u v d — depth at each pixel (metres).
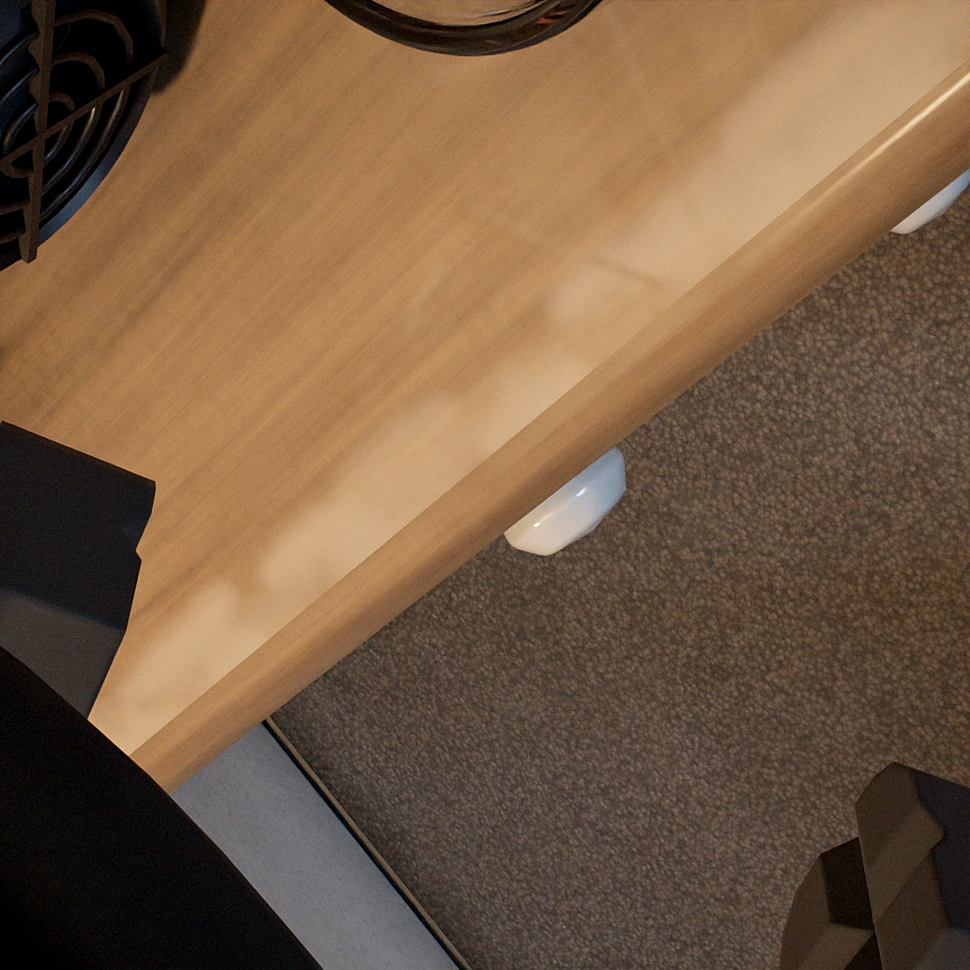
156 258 0.438
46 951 0.086
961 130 0.334
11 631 0.130
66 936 0.086
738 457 1.399
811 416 1.355
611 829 1.612
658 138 0.362
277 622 0.467
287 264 0.419
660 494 1.447
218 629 0.478
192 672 0.490
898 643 1.396
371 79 0.388
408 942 1.750
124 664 0.502
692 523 1.443
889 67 0.334
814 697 1.453
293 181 0.409
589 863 1.641
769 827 1.526
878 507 1.358
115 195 0.436
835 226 0.353
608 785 1.593
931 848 0.150
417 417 0.418
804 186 0.351
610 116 0.365
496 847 1.689
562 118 0.370
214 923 0.085
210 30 0.404
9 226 0.409
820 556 1.399
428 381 0.413
